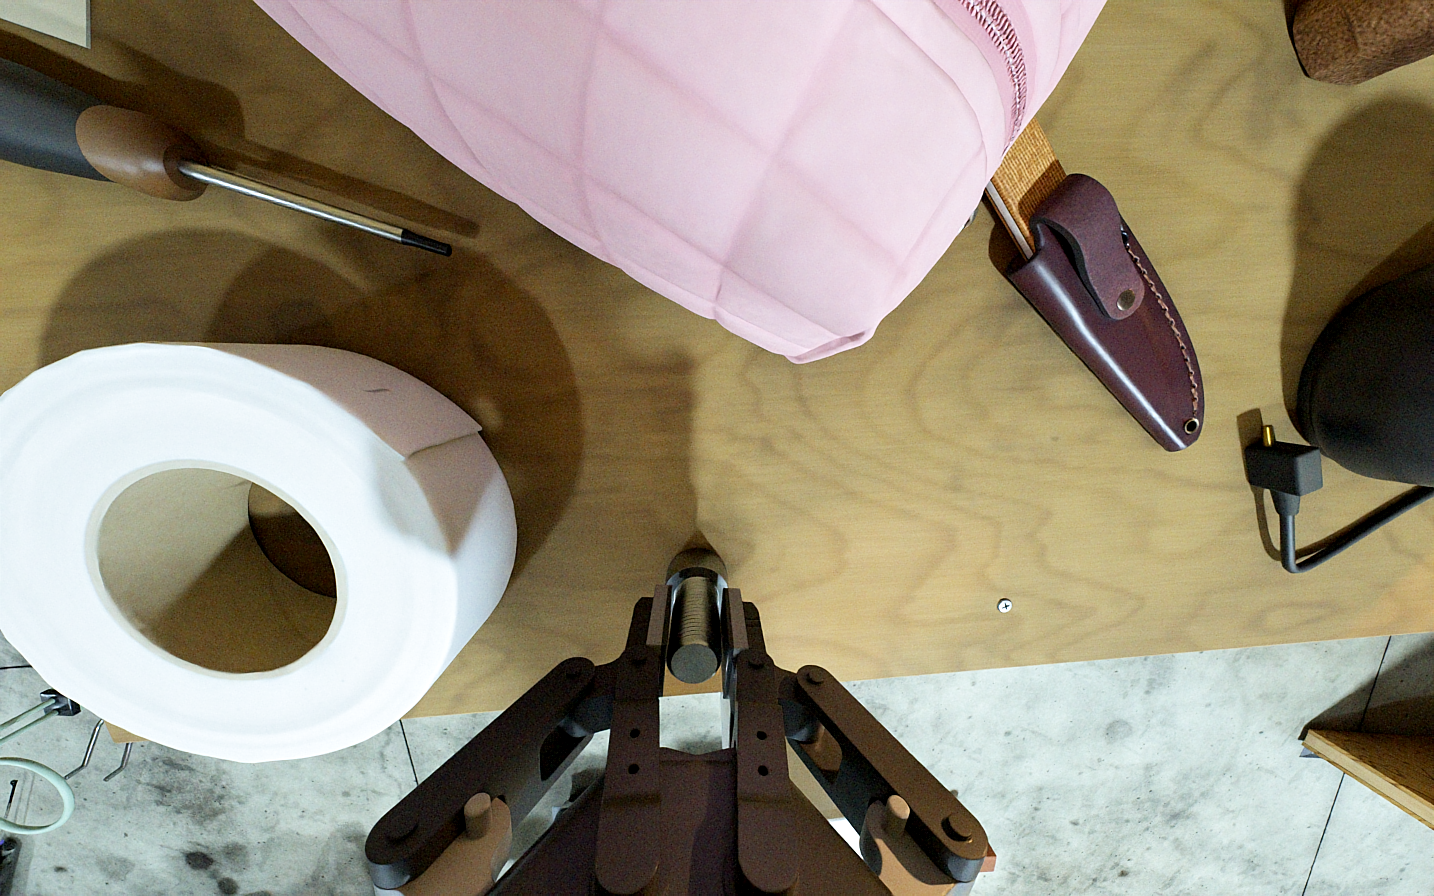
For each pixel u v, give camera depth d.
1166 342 0.195
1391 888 1.655
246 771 1.264
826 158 0.077
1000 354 0.203
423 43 0.082
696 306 0.141
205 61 0.162
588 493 0.207
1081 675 1.350
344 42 0.091
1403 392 0.180
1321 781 1.509
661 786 0.103
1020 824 1.477
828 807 0.452
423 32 0.080
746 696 0.128
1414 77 0.186
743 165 0.080
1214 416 0.216
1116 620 0.240
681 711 1.299
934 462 0.213
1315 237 0.199
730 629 0.156
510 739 0.109
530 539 0.211
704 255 0.100
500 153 0.099
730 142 0.078
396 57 0.088
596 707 0.130
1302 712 1.433
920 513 0.219
